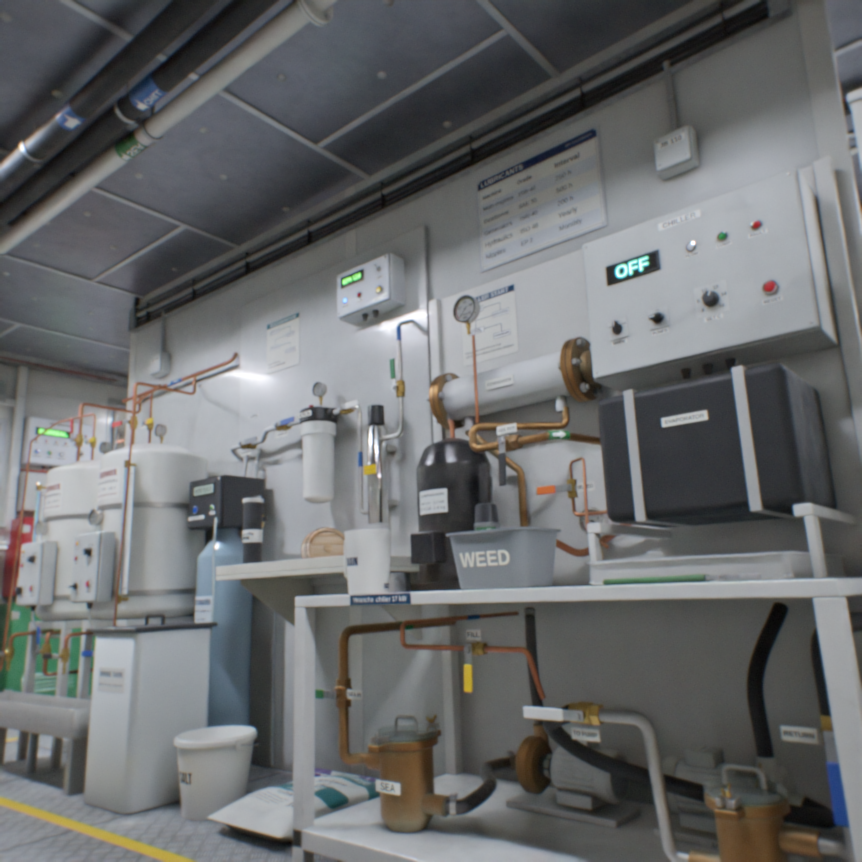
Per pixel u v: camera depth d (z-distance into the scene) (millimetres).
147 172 2643
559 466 1967
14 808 2239
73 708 2661
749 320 1544
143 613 2645
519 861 1376
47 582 2907
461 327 2262
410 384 2399
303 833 1606
